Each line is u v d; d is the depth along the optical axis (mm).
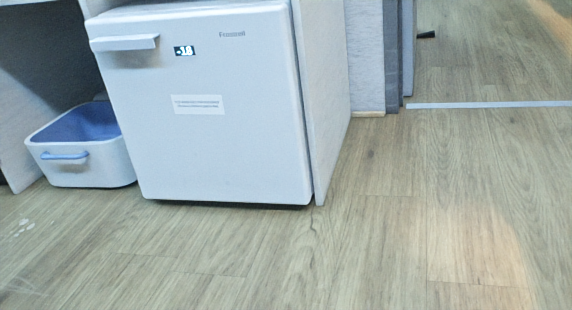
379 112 1635
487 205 1138
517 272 940
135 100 1130
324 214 1186
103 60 1093
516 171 1249
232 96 1062
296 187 1151
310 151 1143
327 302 932
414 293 925
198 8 1030
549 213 1085
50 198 1426
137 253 1141
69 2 1673
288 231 1144
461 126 1508
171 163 1205
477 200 1160
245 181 1179
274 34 964
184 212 1271
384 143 1472
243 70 1022
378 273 984
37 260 1165
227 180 1191
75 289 1055
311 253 1064
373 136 1522
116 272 1089
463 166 1302
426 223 1107
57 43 1622
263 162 1136
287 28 963
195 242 1151
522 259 969
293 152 1101
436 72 1949
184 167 1201
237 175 1175
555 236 1016
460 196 1183
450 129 1500
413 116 1614
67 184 1445
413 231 1088
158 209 1300
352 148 1469
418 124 1557
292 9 975
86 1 1078
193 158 1180
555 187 1168
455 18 2640
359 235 1098
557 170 1231
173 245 1151
